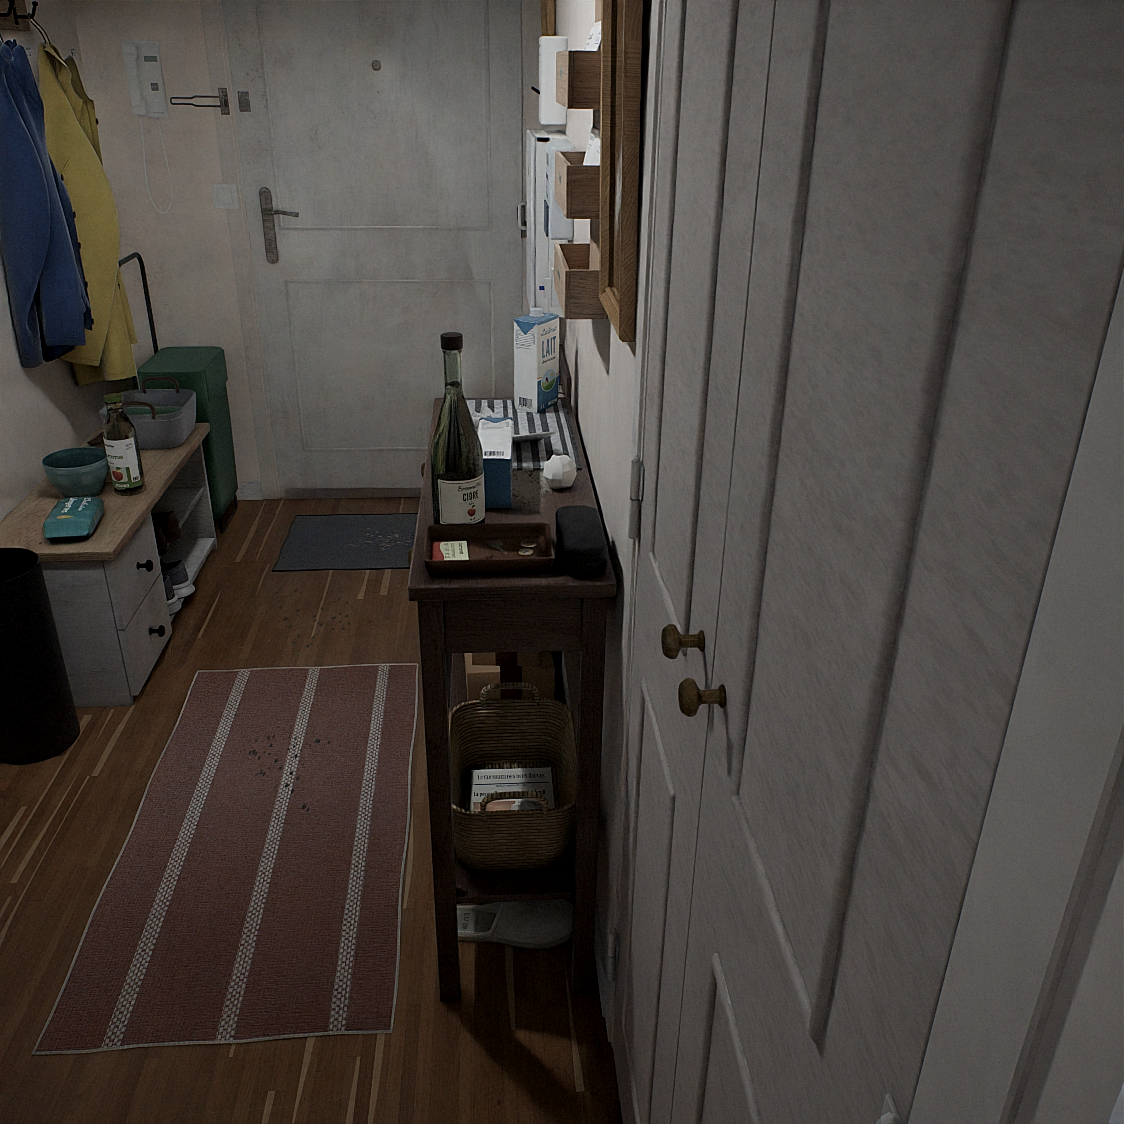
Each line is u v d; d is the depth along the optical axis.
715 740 0.876
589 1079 1.689
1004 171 0.370
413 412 3.767
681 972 1.062
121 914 1.994
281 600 3.162
